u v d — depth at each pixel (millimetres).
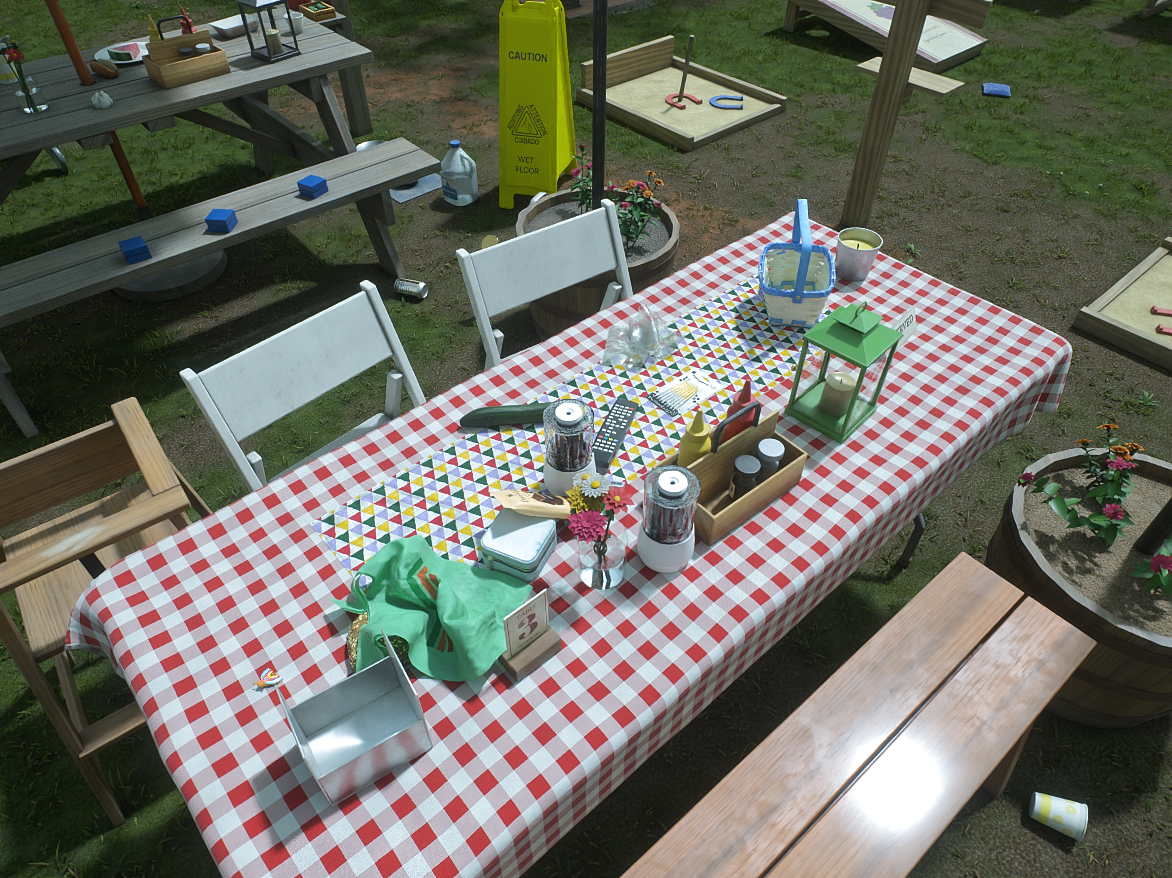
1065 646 1496
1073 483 1881
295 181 2830
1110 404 2637
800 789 1307
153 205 3662
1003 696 1424
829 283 1664
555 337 1710
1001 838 1672
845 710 1405
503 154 3494
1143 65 4876
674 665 1145
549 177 3494
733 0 5880
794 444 1372
